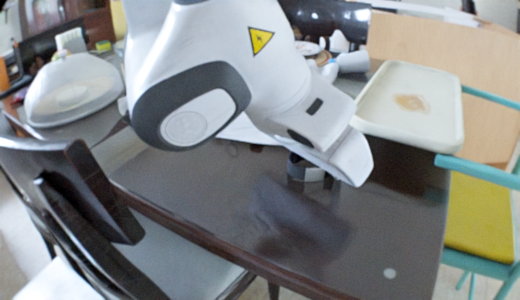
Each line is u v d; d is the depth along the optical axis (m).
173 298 0.591
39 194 0.271
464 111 1.315
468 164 0.406
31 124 0.664
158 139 0.270
